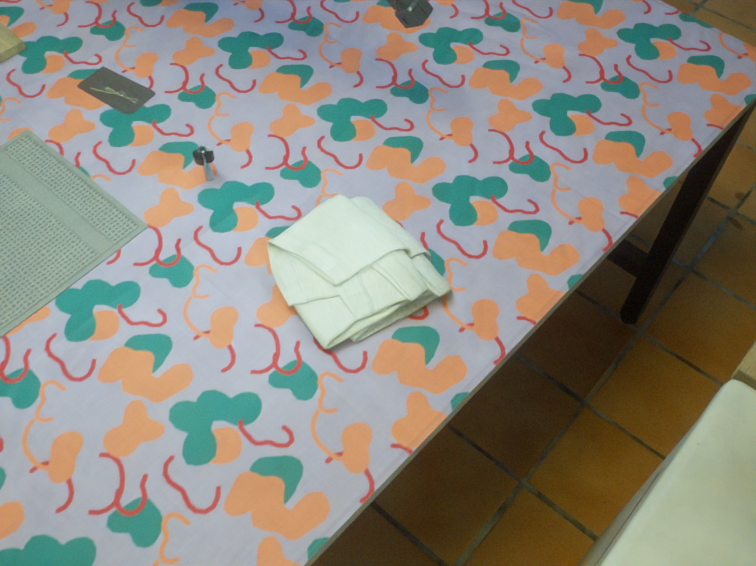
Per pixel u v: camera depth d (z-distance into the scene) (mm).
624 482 1717
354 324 969
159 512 861
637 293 1840
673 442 1770
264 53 1291
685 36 1315
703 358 1892
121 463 892
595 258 1055
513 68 1270
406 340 983
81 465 891
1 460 895
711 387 1848
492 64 1276
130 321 999
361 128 1194
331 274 979
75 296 1021
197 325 996
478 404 1823
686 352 1901
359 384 949
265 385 948
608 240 1072
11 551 837
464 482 1718
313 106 1221
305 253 1000
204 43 1305
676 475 832
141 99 1228
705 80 1254
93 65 1275
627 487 1711
